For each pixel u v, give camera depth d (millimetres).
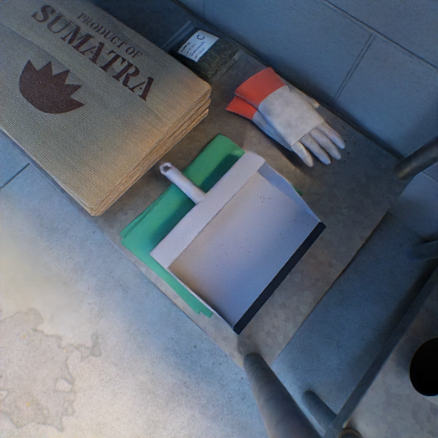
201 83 571
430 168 619
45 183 858
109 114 554
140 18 724
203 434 684
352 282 776
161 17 724
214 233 547
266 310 535
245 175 514
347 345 734
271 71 617
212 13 722
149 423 691
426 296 560
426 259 738
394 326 746
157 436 683
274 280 524
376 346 733
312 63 628
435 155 502
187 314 534
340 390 707
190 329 747
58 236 814
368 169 609
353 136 631
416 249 750
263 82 598
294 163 614
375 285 774
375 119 623
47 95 565
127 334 744
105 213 587
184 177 509
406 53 482
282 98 587
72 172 525
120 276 784
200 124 640
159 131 540
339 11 506
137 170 568
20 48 599
